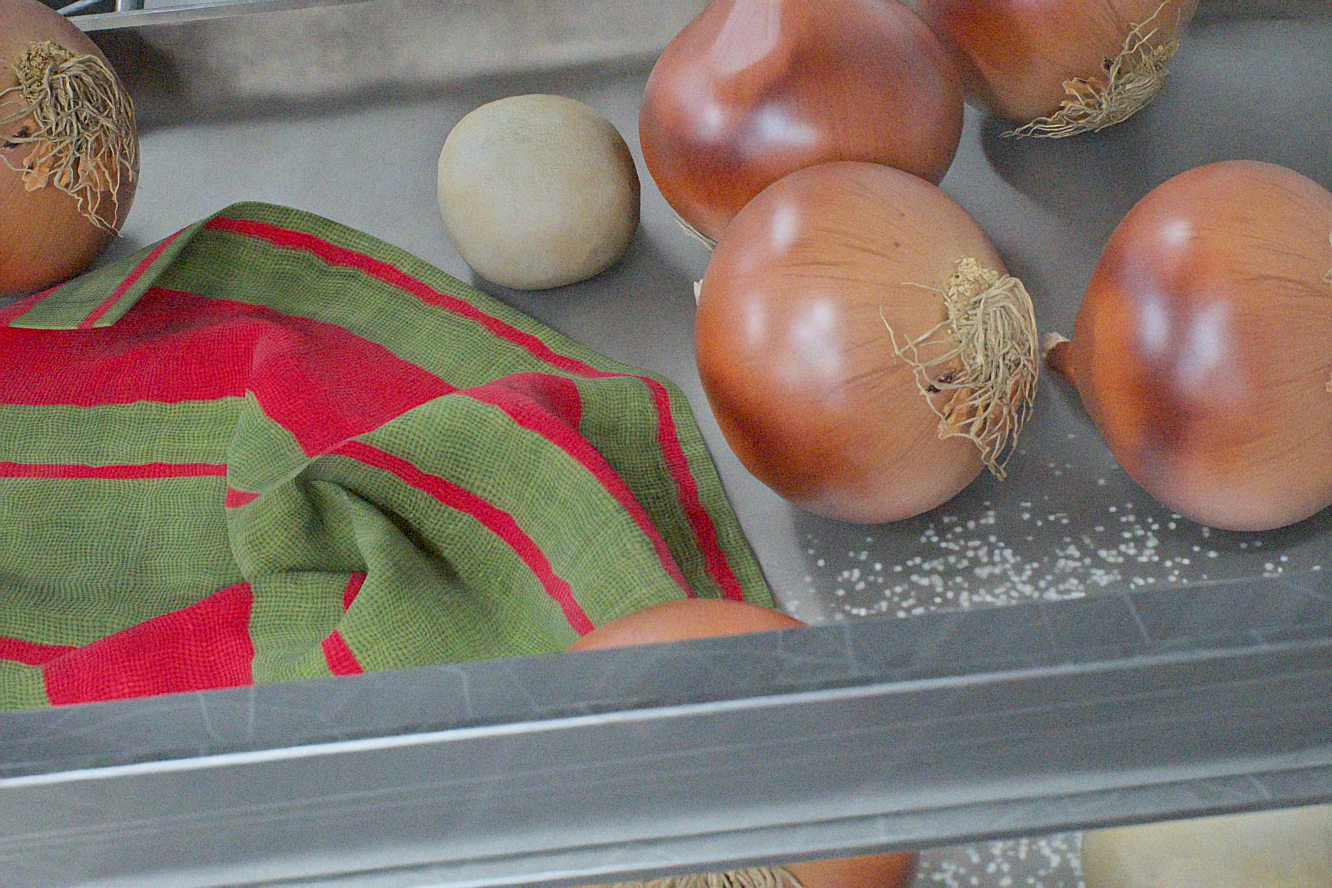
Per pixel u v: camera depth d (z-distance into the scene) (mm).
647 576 508
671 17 691
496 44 691
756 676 289
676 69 594
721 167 582
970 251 529
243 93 691
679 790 267
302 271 630
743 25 588
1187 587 294
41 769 259
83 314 592
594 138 611
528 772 263
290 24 685
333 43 688
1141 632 290
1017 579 543
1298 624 289
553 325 618
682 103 588
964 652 289
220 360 597
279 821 265
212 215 613
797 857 271
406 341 610
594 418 574
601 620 507
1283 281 502
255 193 664
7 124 592
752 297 517
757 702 260
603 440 573
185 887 271
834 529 562
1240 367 500
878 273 513
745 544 554
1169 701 264
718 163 582
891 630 292
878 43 583
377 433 534
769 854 271
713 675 289
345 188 664
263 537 539
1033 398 538
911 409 515
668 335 613
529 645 535
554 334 613
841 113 575
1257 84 672
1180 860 445
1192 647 261
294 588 538
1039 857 494
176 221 658
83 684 527
